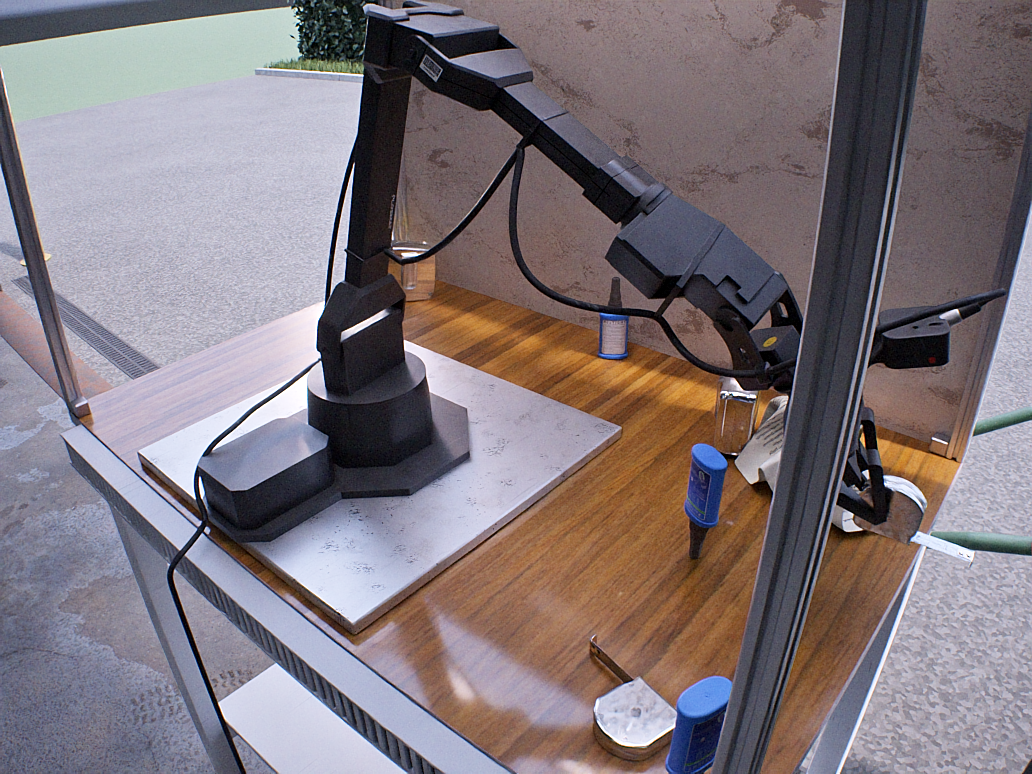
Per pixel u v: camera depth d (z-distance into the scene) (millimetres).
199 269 3816
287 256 3943
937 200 745
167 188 5323
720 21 821
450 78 551
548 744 523
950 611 1727
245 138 6808
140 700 1523
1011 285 709
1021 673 1544
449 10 611
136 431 885
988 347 746
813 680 564
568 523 740
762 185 867
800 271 877
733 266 539
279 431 759
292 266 3811
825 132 796
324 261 3862
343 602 628
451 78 551
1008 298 715
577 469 813
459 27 580
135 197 5152
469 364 1026
